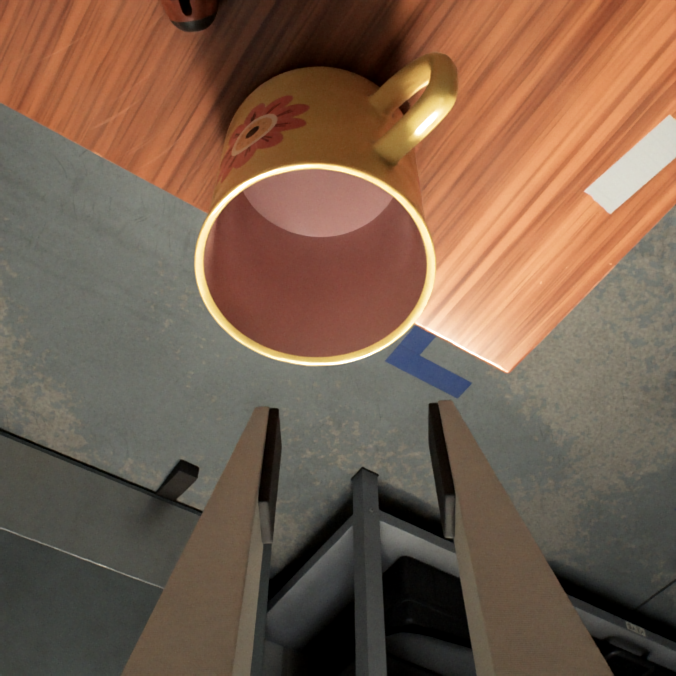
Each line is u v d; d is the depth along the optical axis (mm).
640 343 1604
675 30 375
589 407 1694
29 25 374
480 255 440
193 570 144
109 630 1545
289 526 1891
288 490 1827
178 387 1665
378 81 388
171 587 141
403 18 372
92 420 1713
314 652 1891
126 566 1655
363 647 1469
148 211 1445
